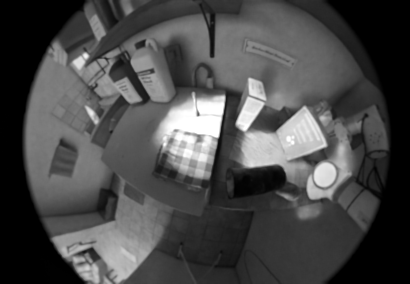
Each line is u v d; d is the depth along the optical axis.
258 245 0.462
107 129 0.498
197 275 0.331
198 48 0.262
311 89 0.219
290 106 0.382
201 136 0.273
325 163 0.138
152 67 0.202
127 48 0.212
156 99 0.356
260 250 0.393
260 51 0.204
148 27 0.139
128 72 0.208
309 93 0.243
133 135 0.300
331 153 0.202
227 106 0.442
